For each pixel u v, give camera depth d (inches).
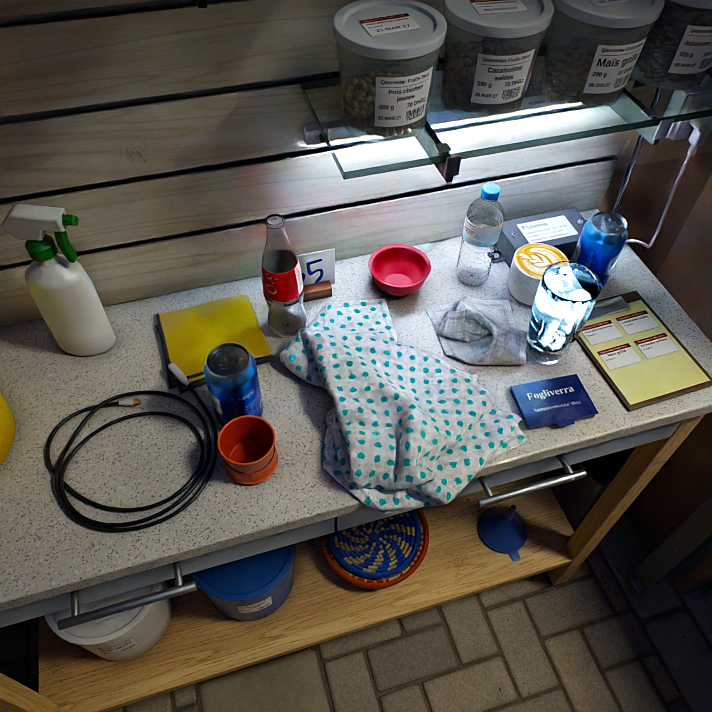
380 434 31.86
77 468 32.28
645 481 45.65
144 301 39.56
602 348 37.57
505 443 33.41
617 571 64.58
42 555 29.46
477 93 28.47
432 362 36.16
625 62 28.51
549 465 37.80
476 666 58.81
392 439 31.78
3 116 28.85
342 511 31.61
